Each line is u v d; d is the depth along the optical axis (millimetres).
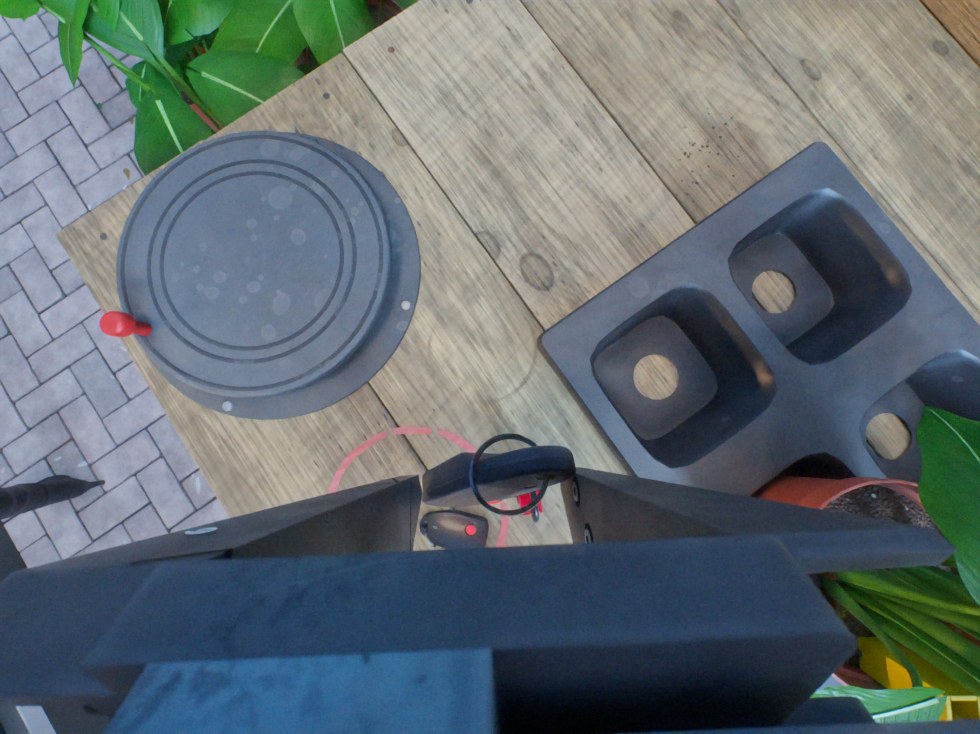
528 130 388
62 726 994
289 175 348
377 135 389
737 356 331
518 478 100
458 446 360
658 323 367
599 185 382
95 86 1264
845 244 341
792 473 354
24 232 1221
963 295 369
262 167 348
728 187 381
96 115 1254
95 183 1233
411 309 368
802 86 390
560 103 390
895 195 379
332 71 396
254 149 350
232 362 332
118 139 1246
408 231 375
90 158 1240
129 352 370
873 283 338
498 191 382
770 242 372
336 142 388
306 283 338
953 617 188
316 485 357
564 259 376
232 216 344
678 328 368
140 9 526
